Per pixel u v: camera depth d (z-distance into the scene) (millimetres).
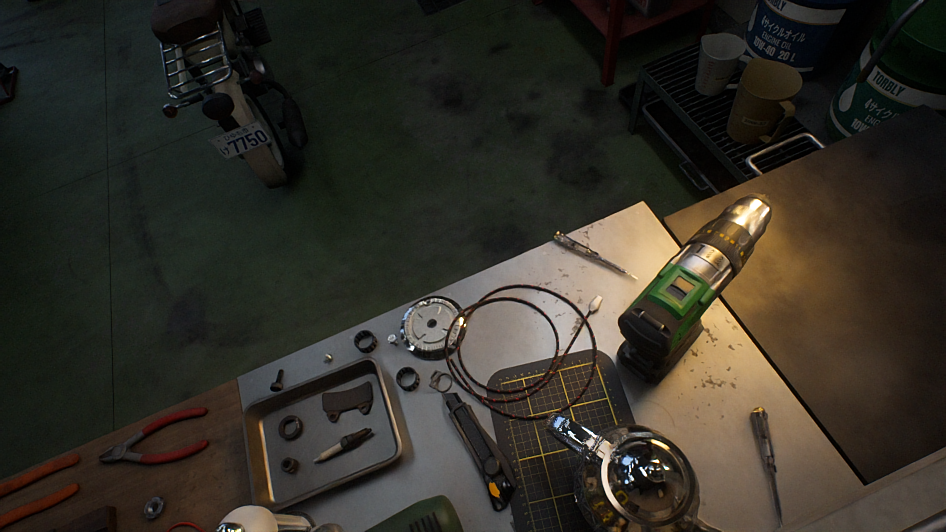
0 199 2303
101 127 2446
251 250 1933
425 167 2001
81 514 670
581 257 741
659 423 614
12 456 1665
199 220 2050
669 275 464
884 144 806
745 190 804
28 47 2915
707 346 651
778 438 587
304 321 1744
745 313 708
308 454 661
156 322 1838
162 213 2101
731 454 586
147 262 1984
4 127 2569
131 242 2049
